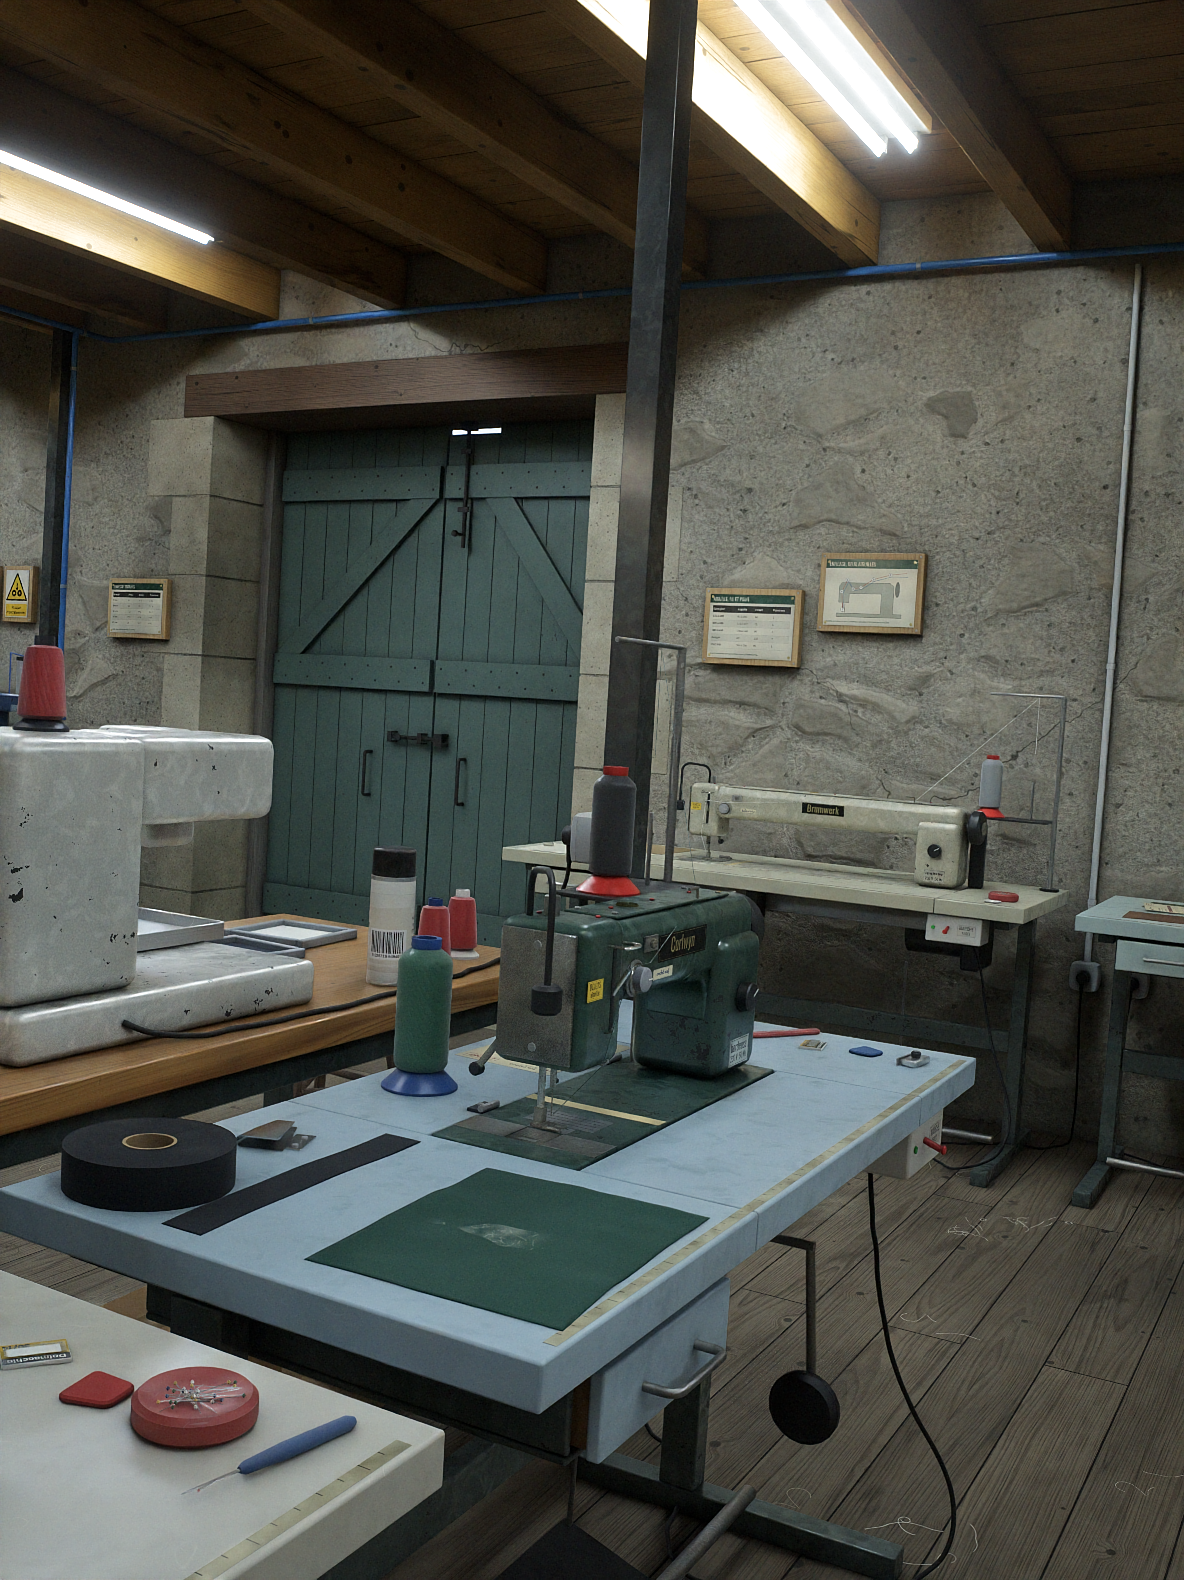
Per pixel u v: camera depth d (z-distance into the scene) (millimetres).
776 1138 1650
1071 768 4433
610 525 5169
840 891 4073
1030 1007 4509
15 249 5475
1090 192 4360
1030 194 3946
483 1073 1857
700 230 4903
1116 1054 4061
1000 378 4506
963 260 4480
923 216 4608
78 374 6433
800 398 4822
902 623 4638
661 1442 2463
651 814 2230
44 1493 840
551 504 5748
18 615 6594
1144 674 4325
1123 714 4356
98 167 4255
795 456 4835
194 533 6114
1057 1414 2638
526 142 3953
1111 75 3619
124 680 6333
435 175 4650
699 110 3530
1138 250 4232
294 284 5833
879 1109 1796
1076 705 4422
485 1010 2331
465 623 5954
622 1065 1933
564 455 5715
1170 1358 2899
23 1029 1586
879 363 4690
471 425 5857
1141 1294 3230
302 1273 1189
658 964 1715
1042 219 4136
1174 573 4276
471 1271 1214
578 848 2478
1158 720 4309
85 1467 872
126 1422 929
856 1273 3273
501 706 5881
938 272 4590
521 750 5841
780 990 4906
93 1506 830
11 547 6664
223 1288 1202
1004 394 4501
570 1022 1559
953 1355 2869
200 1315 1283
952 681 4603
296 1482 873
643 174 2402
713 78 3562
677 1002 1883
